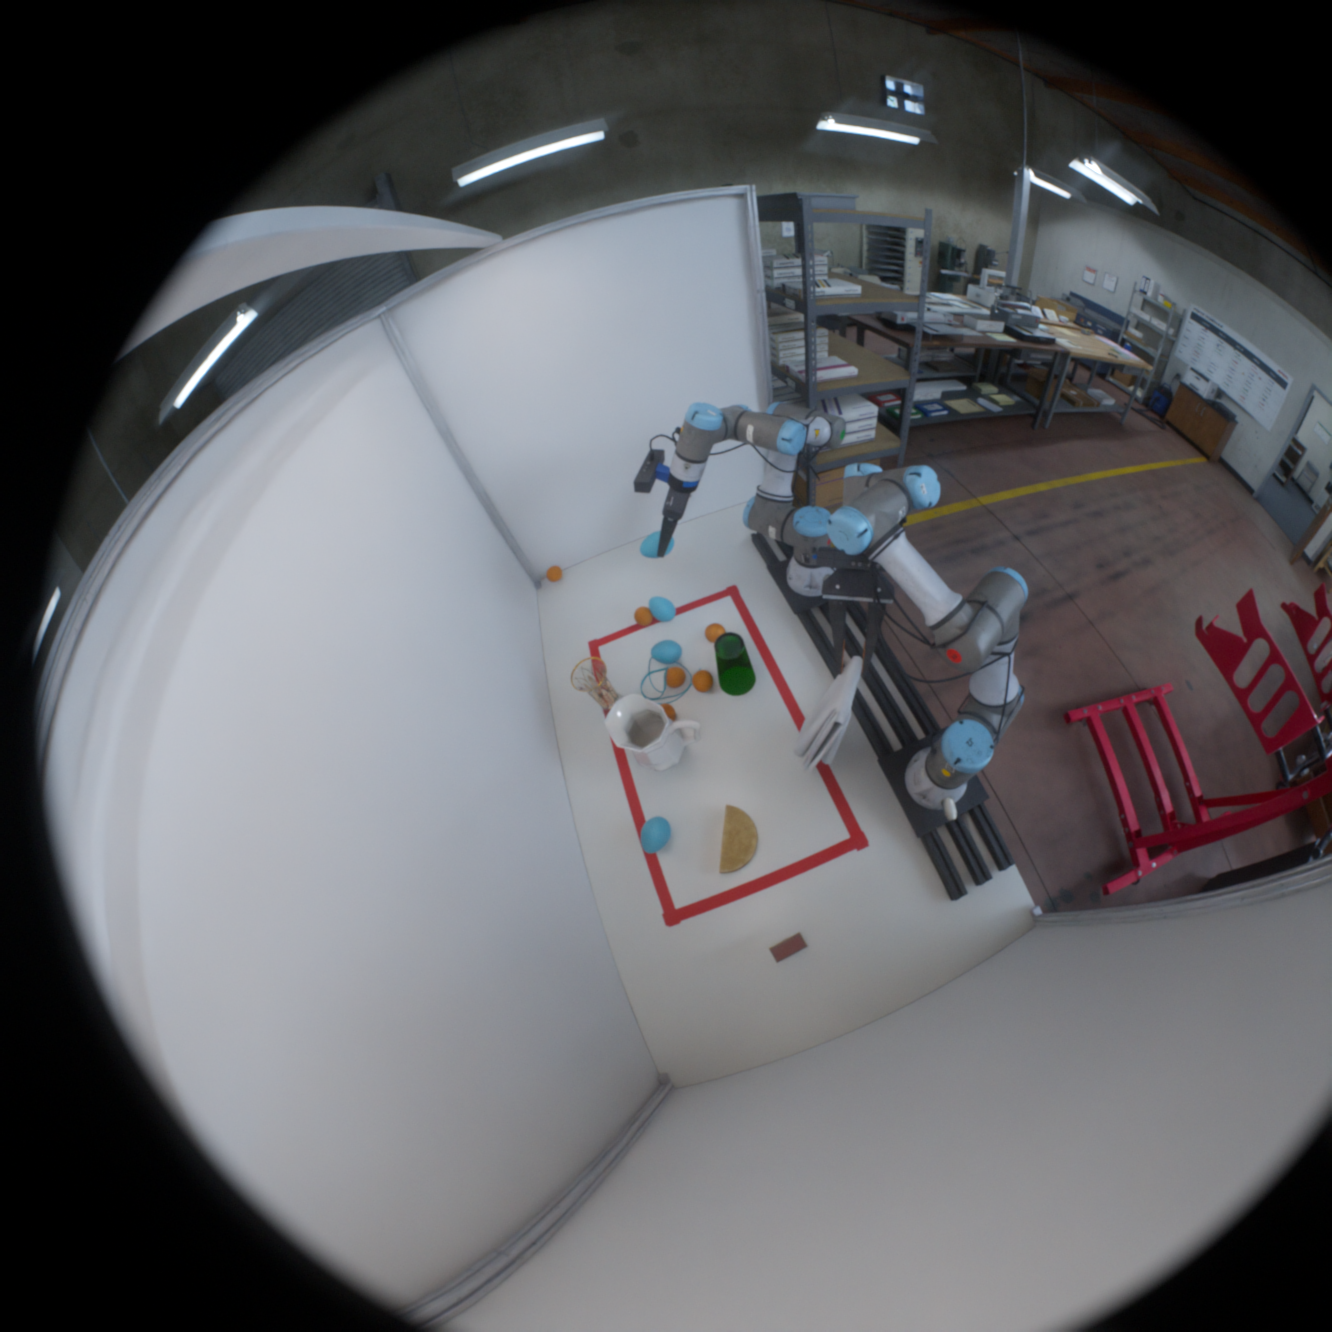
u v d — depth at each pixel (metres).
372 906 0.277
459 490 0.807
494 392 0.737
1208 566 2.206
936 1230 0.114
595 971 0.654
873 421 1.981
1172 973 0.244
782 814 0.869
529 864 0.626
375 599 0.437
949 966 0.688
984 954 0.688
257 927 0.139
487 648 0.772
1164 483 2.722
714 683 1.025
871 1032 0.604
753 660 1.045
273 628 0.245
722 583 1.170
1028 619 2.085
